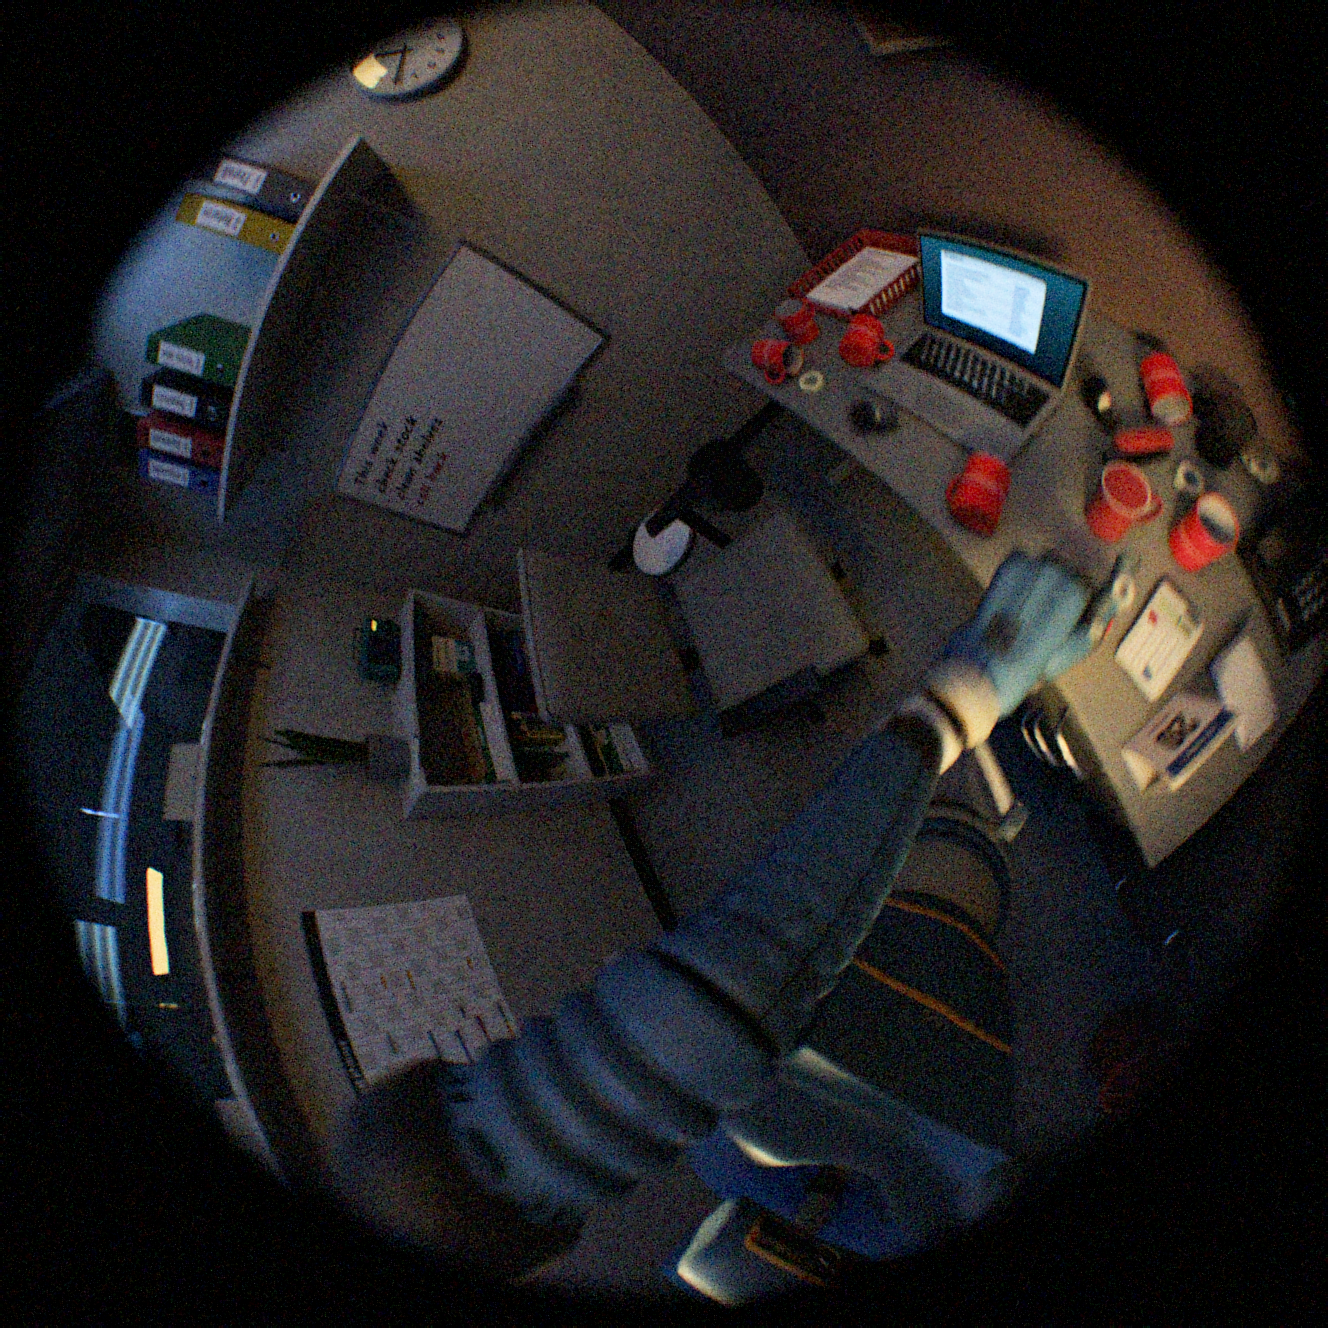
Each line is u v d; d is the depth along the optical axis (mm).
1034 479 394
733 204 710
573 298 881
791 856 169
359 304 583
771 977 107
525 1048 80
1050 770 660
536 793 1222
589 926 1196
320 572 1199
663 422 1430
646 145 483
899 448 554
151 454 320
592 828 1552
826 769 1230
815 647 881
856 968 390
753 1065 75
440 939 809
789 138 390
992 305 329
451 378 927
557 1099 60
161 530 574
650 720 823
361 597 1361
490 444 1194
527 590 766
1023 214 210
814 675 671
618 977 109
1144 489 218
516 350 952
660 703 854
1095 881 532
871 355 554
